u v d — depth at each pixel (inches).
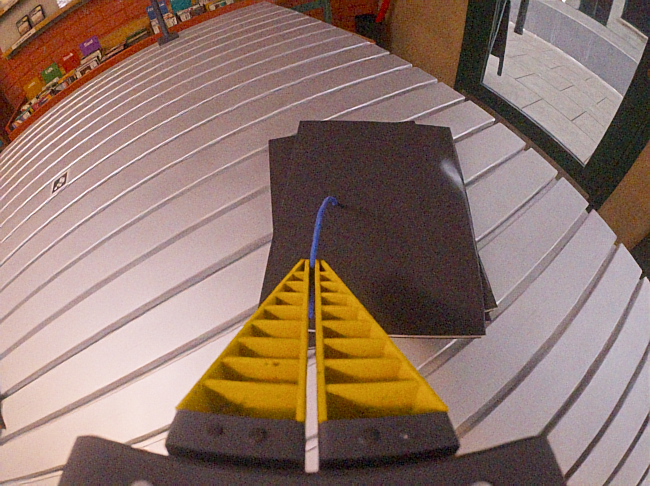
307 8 55.94
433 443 2.36
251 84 17.40
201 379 3.17
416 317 8.28
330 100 15.57
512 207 11.11
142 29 39.98
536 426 6.85
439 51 60.05
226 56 20.48
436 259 9.13
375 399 3.24
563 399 7.07
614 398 6.45
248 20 25.28
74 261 11.97
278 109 15.56
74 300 10.80
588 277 9.09
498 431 7.07
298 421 2.71
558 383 7.40
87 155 16.23
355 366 3.60
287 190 11.05
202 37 24.30
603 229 10.05
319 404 2.93
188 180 13.45
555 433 6.54
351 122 12.76
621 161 32.67
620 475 4.62
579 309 8.61
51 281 11.69
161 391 8.67
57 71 37.21
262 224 11.73
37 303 10.75
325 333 4.48
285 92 16.43
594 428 6.15
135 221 12.83
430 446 2.33
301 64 18.20
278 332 4.47
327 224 10.14
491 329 8.80
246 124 15.16
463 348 8.64
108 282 11.43
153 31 37.55
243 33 23.04
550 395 7.27
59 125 20.18
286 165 12.21
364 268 9.22
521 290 9.78
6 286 11.74
